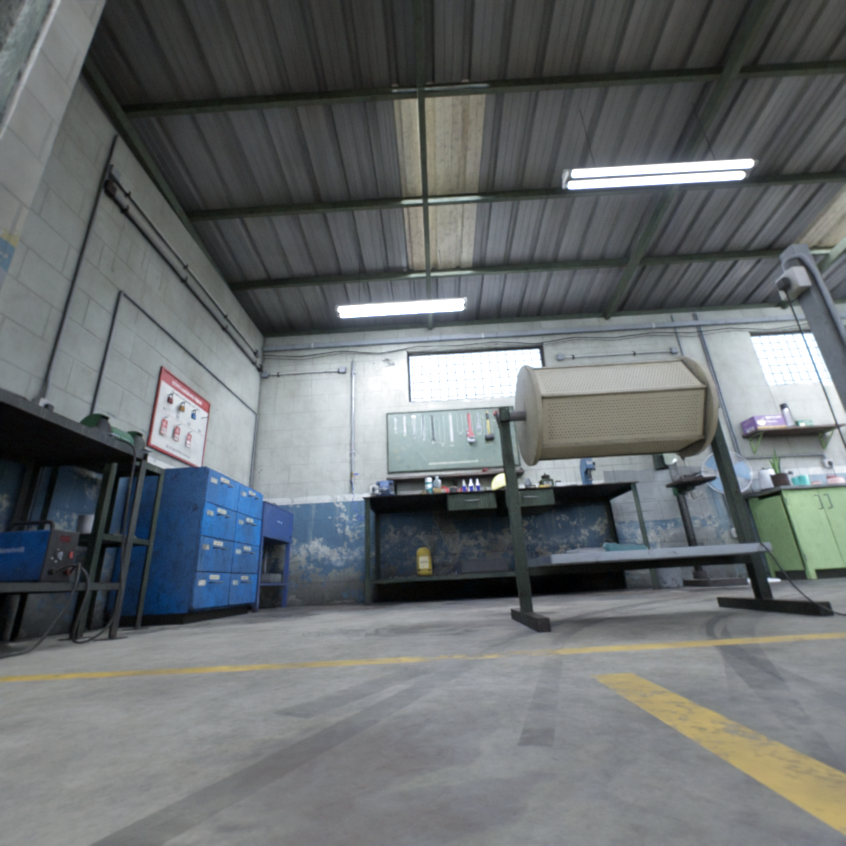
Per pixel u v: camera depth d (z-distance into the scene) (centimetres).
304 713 57.8
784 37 283.2
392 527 432.7
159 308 312.8
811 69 293.6
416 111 314.5
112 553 253.6
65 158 235.3
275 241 412.2
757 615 137.8
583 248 436.8
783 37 283.2
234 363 430.5
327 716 55.9
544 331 501.3
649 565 154.3
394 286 469.5
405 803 32.7
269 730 51.5
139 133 318.1
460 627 152.6
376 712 56.5
